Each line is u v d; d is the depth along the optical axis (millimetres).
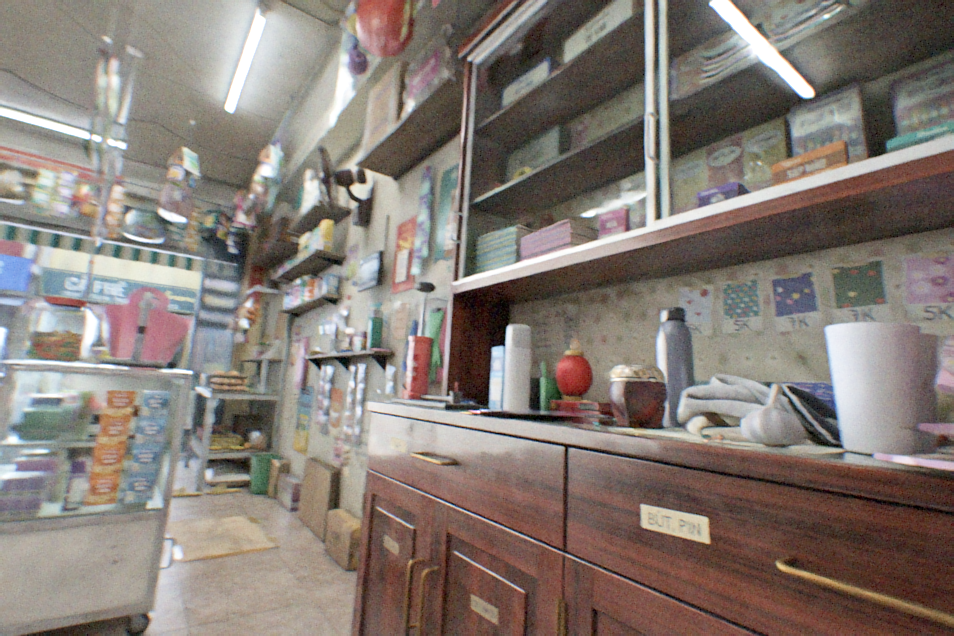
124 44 2960
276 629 1711
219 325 5108
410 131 2248
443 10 2189
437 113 2088
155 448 1614
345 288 3197
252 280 5307
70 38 2934
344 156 3657
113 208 4427
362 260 2795
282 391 4089
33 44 3008
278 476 3574
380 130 2413
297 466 3481
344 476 2726
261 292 5350
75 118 3874
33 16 2767
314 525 2804
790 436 531
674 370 853
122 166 4564
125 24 2789
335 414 2985
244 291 5248
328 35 2736
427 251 2238
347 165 3577
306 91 3335
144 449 1591
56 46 3015
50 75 3320
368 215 2979
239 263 5427
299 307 3730
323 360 3353
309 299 3411
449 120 2137
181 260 6421
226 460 4411
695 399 663
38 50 3063
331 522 2502
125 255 6059
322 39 2819
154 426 1614
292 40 2842
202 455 3688
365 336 2668
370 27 1845
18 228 5485
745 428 559
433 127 2202
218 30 2794
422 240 2284
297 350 3944
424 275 2285
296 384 3646
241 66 3061
